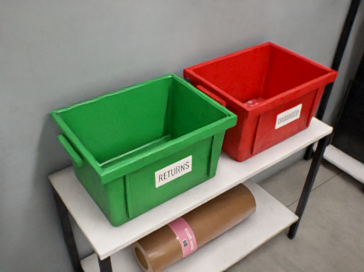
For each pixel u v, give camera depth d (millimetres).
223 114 966
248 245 1445
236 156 1120
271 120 1091
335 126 2161
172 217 965
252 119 1022
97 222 942
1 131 925
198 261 1384
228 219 1407
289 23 1392
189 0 1060
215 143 978
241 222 1534
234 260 1390
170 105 1162
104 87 1041
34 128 976
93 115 1011
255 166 1123
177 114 1150
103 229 925
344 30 1633
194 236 1329
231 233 1489
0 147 946
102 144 1078
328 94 1825
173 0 1027
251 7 1226
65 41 902
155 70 1120
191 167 975
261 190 1682
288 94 1039
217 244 1445
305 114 1206
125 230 924
